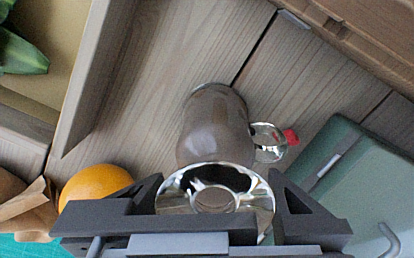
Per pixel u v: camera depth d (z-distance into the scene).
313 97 0.245
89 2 0.195
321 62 0.228
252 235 0.090
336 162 0.217
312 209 0.116
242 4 0.204
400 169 0.198
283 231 0.111
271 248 0.087
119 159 0.283
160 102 0.248
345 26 0.160
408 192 0.210
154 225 0.090
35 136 0.201
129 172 0.293
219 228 0.087
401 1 0.092
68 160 0.284
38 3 0.196
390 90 0.242
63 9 0.198
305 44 0.220
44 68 0.195
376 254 0.252
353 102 0.247
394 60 0.163
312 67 0.230
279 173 0.138
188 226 0.089
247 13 0.207
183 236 0.088
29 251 0.366
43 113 0.228
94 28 0.159
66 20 0.202
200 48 0.222
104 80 0.217
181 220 0.091
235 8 0.205
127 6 0.182
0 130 0.192
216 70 0.232
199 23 0.211
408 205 0.218
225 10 0.206
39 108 0.231
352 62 0.228
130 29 0.214
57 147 0.205
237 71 0.232
